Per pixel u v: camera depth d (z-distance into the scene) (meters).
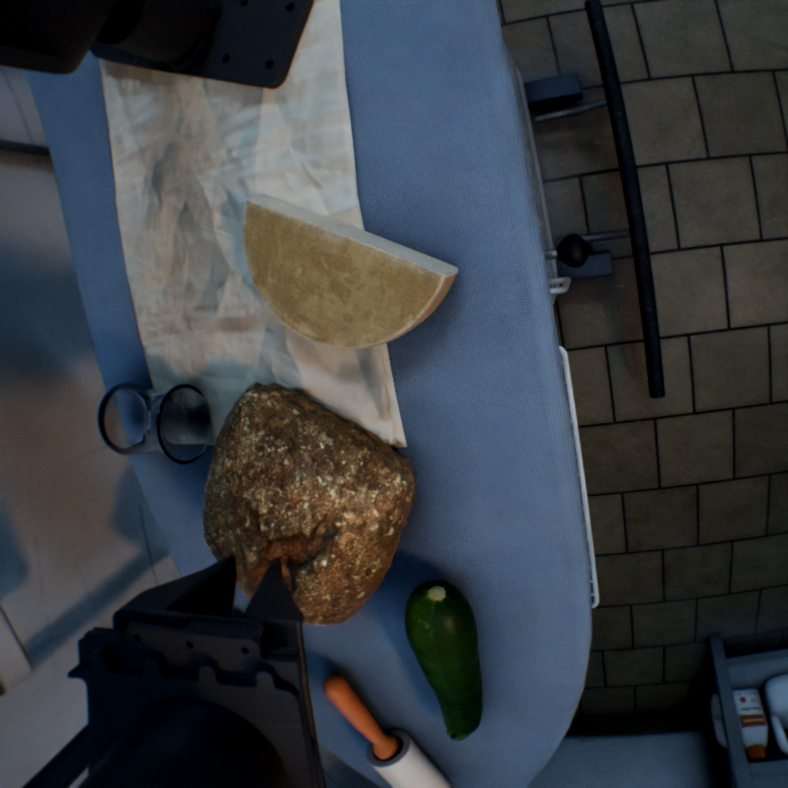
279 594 0.177
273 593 0.177
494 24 0.253
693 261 1.116
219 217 0.309
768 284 1.094
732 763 0.956
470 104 0.263
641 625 1.439
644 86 1.019
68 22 0.172
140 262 0.333
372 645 0.402
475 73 0.257
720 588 1.351
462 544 0.348
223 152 0.295
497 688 0.390
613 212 1.120
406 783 0.400
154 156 0.305
